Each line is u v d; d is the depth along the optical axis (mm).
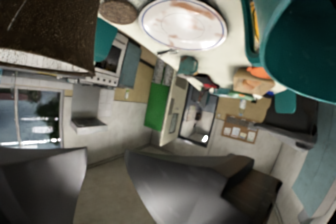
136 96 3020
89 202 1167
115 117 2532
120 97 2543
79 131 1392
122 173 2204
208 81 761
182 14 207
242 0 73
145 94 3340
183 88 3123
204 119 7144
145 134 3788
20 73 648
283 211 737
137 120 3273
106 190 1572
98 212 1059
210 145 3077
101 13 207
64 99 1425
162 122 3253
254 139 2419
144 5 197
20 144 756
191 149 3368
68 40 61
